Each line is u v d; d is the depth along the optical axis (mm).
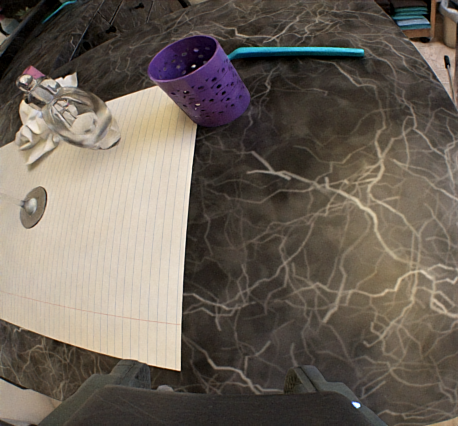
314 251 197
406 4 968
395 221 185
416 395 143
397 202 187
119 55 359
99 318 237
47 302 265
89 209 277
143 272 235
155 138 275
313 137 222
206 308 210
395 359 157
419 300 164
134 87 316
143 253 240
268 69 258
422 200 182
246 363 188
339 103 223
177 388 197
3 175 376
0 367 272
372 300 175
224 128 252
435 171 183
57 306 258
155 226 244
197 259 223
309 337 181
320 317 183
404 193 187
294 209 211
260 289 201
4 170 379
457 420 227
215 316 206
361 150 206
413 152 192
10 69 585
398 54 219
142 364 105
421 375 147
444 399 134
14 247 311
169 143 267
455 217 170
